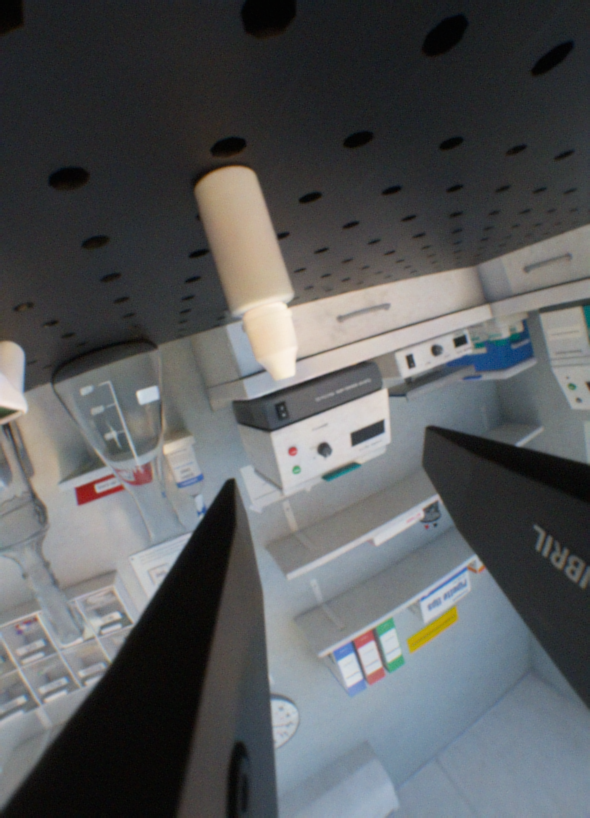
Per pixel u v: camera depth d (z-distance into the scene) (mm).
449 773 1467
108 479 854
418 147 138
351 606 1235
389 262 414
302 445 734
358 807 1176
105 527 1036
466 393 1537
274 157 121
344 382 750
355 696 1367
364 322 723
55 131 70
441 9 67
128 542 1061
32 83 57
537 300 713
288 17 62
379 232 270
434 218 264
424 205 225
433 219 267
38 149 73
